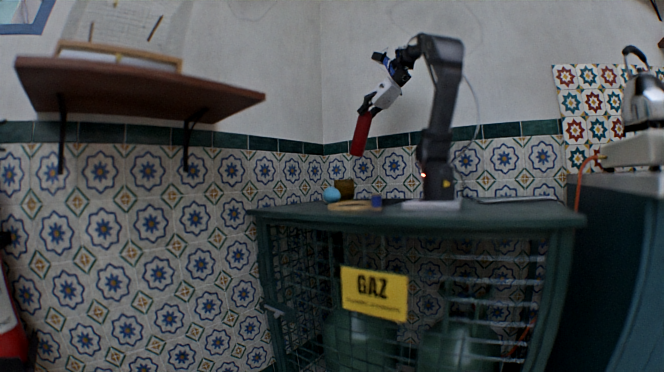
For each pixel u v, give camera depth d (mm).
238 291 811
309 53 1182
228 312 764
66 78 231
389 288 558
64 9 260
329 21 1222
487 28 790
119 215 496
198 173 718
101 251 439
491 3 762
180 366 565
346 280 626
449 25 878
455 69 511
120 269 479
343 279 631
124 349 427
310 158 1175
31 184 268
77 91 290
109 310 425
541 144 720
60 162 343
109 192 474
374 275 580
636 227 218
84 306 361
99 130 445
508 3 721
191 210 692
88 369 302
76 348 296
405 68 799
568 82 629
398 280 545
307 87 1169
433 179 638
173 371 539
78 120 388
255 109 916
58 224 336
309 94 1181
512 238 411
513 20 724
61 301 302
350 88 1163
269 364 877
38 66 153
